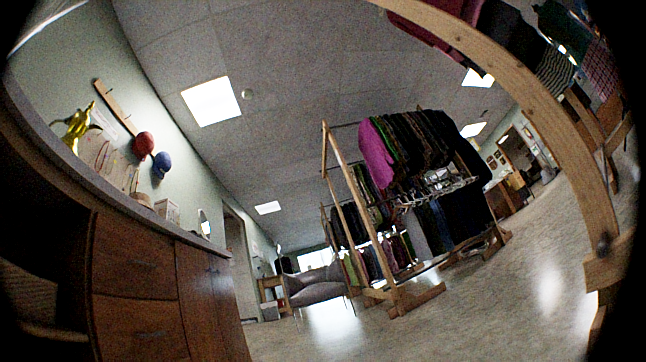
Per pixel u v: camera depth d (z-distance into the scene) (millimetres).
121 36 812
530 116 245
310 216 5855
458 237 1407
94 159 681
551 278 342
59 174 195
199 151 2409
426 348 589
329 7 1339
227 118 2134
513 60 233
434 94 2669
